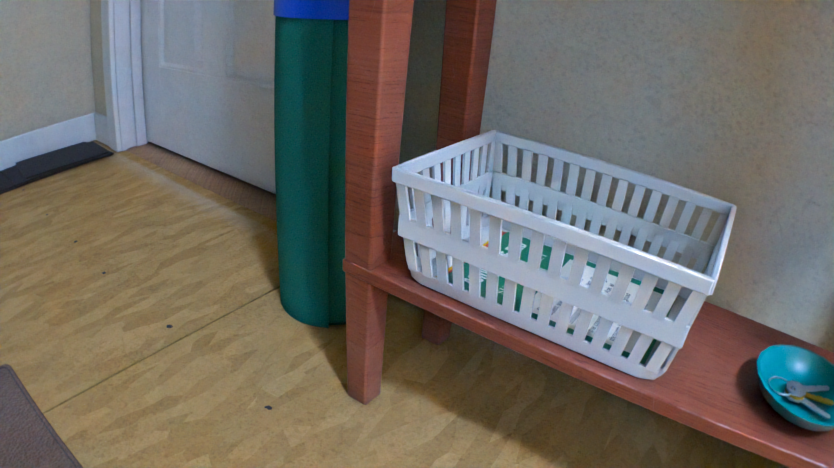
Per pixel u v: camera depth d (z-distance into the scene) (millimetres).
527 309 490
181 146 1392
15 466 483
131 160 1389
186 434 595
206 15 1153
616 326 507
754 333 514
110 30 1280
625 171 576
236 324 800
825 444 360
